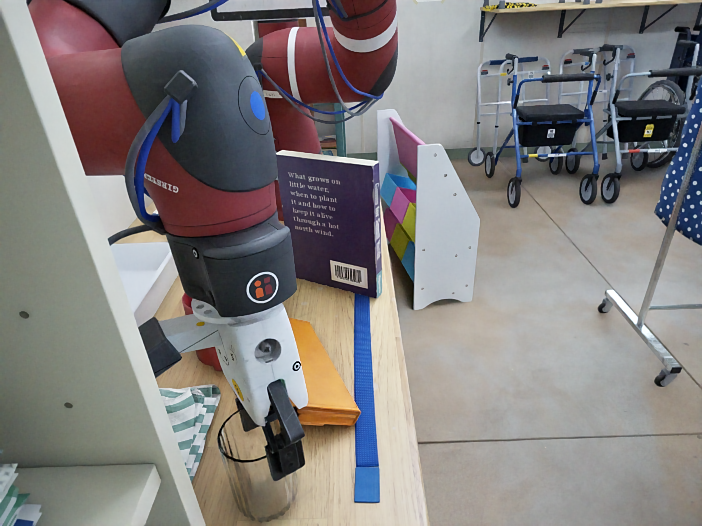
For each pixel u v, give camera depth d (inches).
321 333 28.10
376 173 26.91
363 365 25.46
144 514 10.87
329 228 29.98
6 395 10.40
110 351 9.77
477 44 135.59
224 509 18.75
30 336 9.56
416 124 147.01
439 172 70.44
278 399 14.41
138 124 11.30
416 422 61.27
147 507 11.03
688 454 55.35
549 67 135.35
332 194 28.60
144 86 10.84
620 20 132.56
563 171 138.25
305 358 23.76
